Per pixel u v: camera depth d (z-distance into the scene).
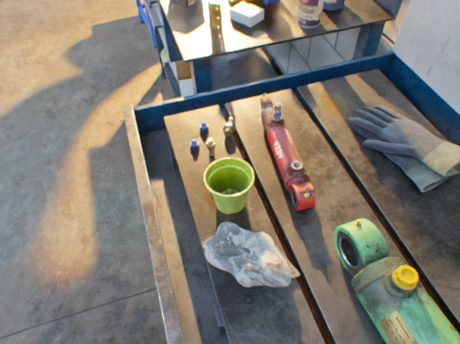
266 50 2.273
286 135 0.803
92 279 1.547
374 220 0.720
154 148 0.953
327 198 0.755
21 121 2.163
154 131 0.994
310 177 0.790
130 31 2.754
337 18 1.077
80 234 1.682
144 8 2.965
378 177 0.786
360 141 0.852
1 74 2.448
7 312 1.473
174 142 0.864
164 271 0.640
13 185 1.868
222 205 0.707
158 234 0.686
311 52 1.707
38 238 1.675
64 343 1.394
